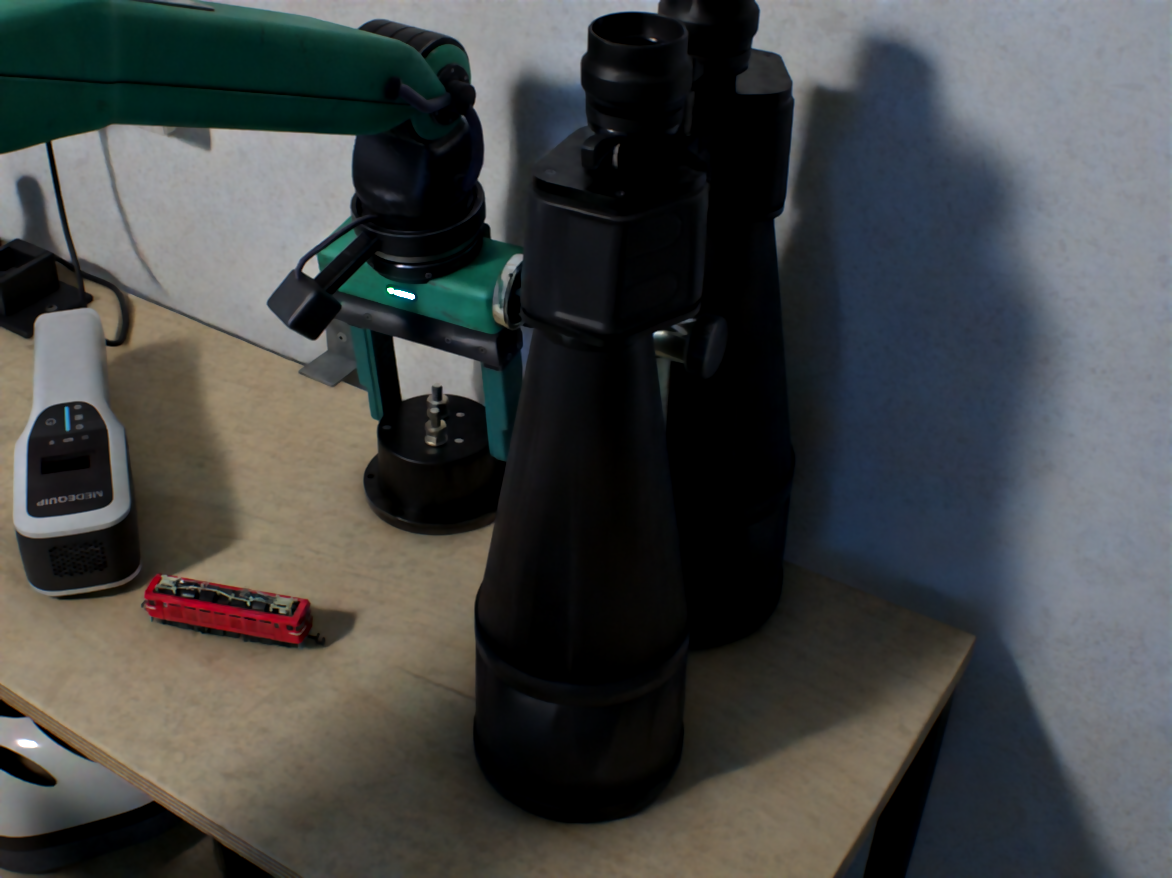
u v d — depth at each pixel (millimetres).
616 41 556
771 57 643
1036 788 824
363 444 916
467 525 842
